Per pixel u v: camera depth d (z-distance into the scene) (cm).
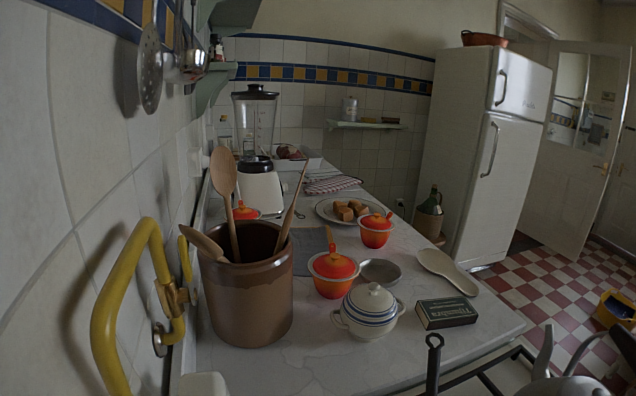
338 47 170.7
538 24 210.9
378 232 70.4
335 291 53.0
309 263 55.3
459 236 185.0
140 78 22.1
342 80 181.1
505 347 47.1
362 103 192.4
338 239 79.2
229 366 38.8
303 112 181.8
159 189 40.3
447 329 48.8
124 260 16.8
